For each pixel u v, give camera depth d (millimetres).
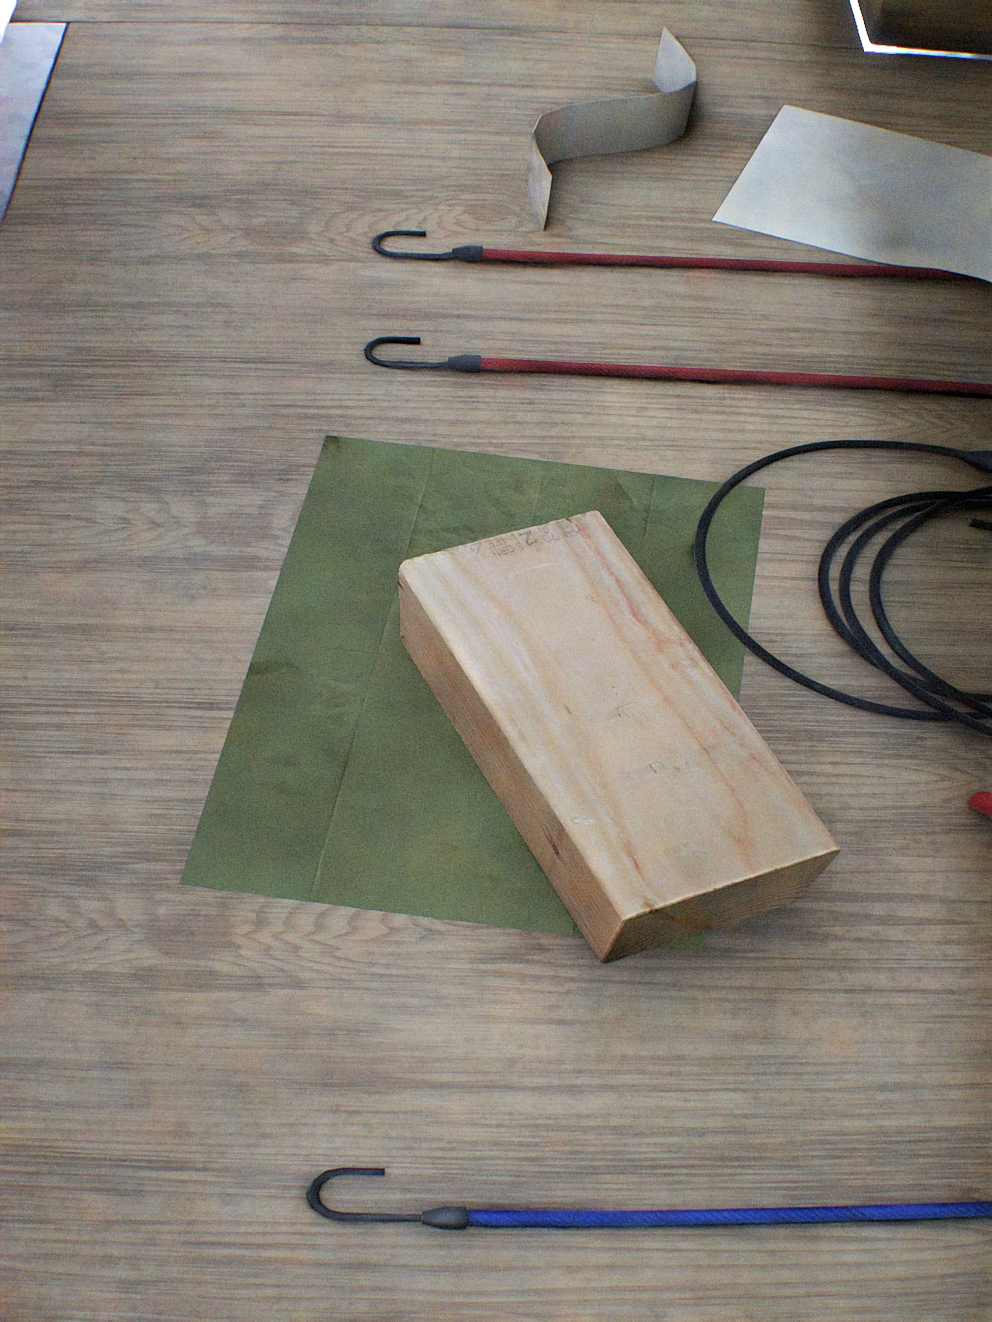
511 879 697
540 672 654
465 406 840
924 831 718
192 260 891
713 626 772
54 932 674
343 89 982
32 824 701
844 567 789
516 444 828
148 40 1005
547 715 643
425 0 1040
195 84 980
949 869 708
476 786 721
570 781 628
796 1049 660
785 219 931
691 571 789
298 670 749
